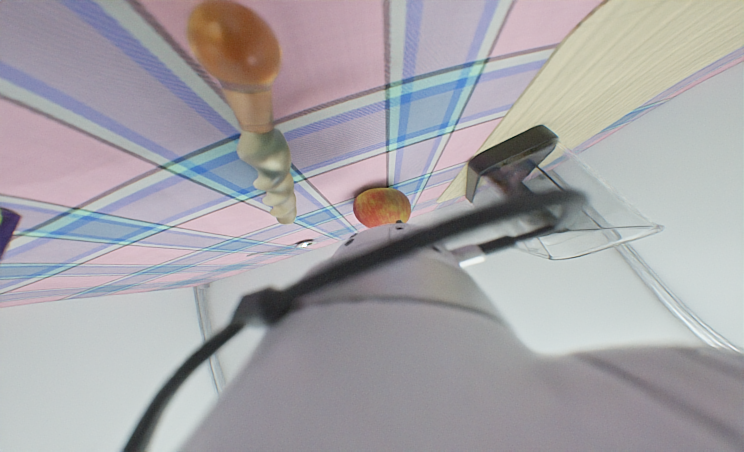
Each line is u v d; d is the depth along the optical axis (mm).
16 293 167
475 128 156
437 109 119
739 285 242
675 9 84
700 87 202
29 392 184
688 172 242
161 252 196
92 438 201
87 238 123
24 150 57
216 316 455
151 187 102
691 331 298
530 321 360
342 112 99
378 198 187
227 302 466
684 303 304
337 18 56
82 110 54
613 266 372
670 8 83
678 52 121
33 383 188
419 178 232
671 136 242
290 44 60
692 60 139
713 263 254
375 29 63
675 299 311
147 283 303
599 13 74
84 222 106
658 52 114
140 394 257
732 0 93
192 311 438
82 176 77
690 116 218
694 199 248
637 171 303
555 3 67
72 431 194
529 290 384
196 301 459
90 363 229
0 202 72
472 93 113
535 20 73
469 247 74
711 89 197
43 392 190
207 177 112
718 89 194
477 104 125
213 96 69
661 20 88
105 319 275
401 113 113
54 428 187
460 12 63
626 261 371
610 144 324
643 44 102
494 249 71
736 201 215
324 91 83
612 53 103
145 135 73
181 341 373
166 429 257
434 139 154
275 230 250
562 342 334
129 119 64
